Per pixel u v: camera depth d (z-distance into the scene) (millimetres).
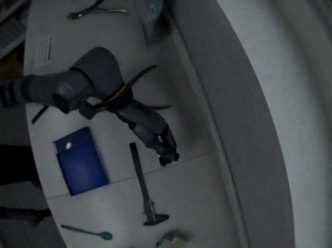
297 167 167
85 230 522
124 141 554
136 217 529
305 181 165
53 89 298
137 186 540
